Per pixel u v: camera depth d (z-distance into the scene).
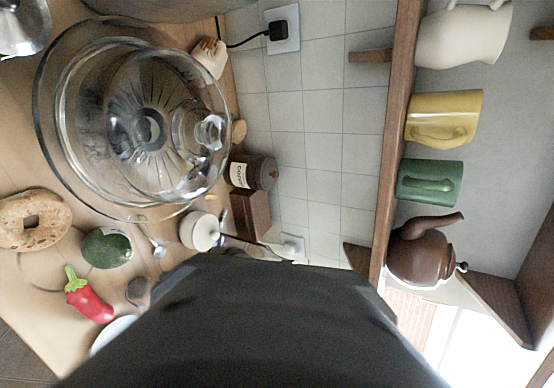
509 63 0.428
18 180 0.349
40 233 0.360
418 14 0.328
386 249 0.539
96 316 0.430
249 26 0.603
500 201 0.526
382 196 0.426
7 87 0.326
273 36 0.554
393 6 0.459
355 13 0.491
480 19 0.320
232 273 0.057
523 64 0.421
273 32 0.550
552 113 0.431
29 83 0.343
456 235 0.600
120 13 0.388
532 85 0.427
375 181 0.627
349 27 0.506
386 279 0.761
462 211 0.570
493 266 0.592
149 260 0.548
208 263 0.123
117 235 0.413
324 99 0.596
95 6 0.372
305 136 0.664
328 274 0.126
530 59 0.415
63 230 0.378
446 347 0.953
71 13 0.370
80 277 0.435
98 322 0.446
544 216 0.502
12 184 0.344
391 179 0.406
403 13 0.306
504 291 0.559
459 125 0.378
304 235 0.830
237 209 0.761
